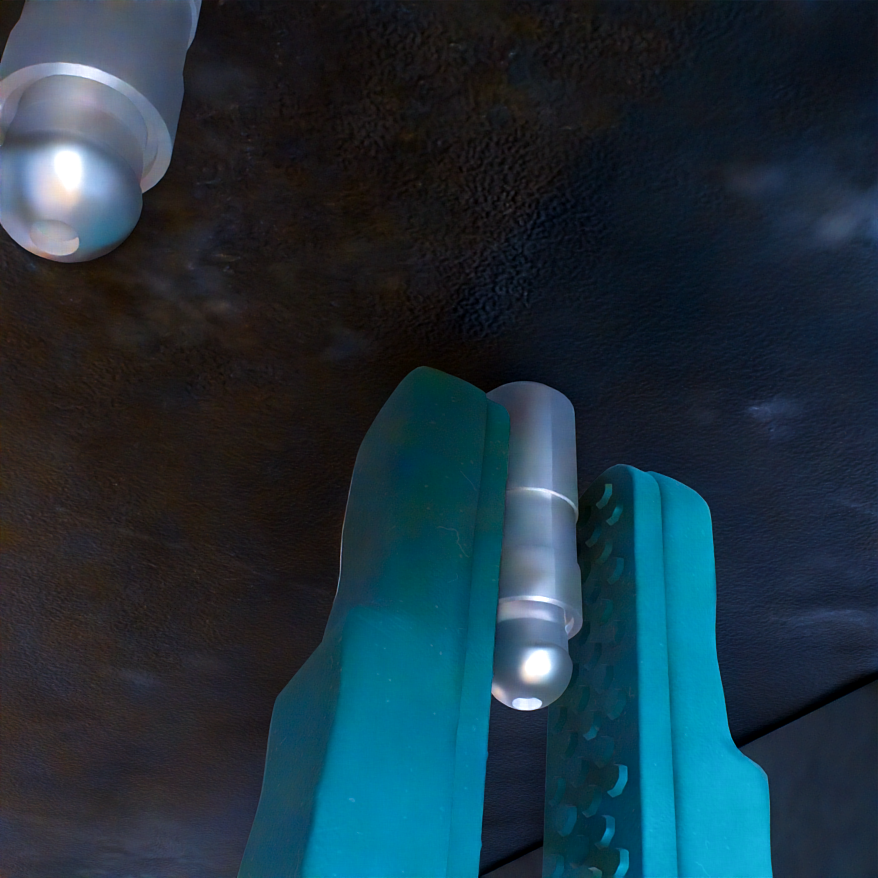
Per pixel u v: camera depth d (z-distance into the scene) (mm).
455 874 104
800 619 196
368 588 123
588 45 115
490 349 148
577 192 129
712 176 127
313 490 172
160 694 224
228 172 128
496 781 251
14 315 146
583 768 129
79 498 176
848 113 120
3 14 114
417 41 115
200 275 140
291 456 166
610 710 128
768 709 222
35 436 165
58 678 220
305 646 208
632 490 145
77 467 170
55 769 252
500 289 140
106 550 186
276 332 147
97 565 190
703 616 137
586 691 135
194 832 278
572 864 123
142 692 224
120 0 87
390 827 102
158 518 179
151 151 89
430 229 133
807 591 190
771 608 194
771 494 170
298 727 116
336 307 143
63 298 144
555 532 140
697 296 140
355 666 111
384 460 136
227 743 240
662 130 122
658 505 145
